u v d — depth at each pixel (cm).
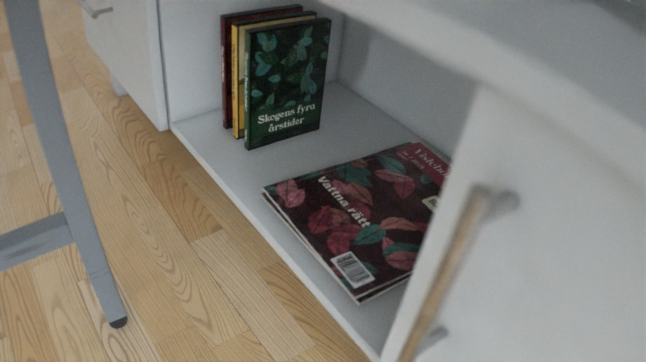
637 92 18.2
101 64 121.6
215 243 77.7
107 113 103.0
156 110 70.9
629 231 18.8
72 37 136.6
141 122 101.0
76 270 71.1
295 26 58.1
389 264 54.3
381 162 67.9
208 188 87.0
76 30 141.2
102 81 114.2
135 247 75.5
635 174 16.4
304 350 65.8
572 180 20.3
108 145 94.2
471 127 24.2
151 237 77.3
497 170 24.0
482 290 28.7
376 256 55.0
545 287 24.4
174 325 66.3
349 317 50.7
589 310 22.3
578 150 19.4
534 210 23.0
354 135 74.9
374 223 58.8
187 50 65.5
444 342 34.2
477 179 25.4
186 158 92.8
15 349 60.3
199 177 89.0
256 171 66.0
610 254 20.1
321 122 76.7
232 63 61.8
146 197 83.9
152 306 68.1
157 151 93.8
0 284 67.4
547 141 20.6
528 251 24.4
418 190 64.3
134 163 90.5
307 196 61.1
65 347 61.7
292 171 66.8
